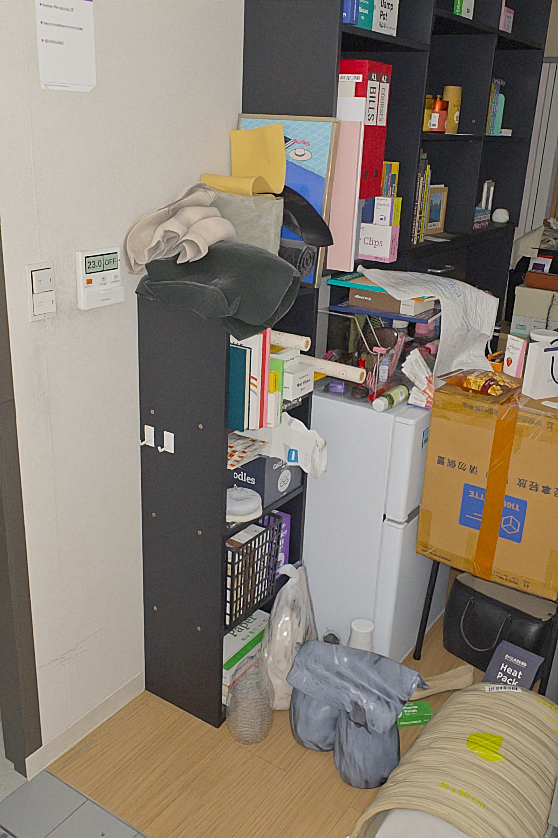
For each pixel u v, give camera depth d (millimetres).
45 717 1985
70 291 1727
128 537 2093
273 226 1847
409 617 2401
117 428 1957
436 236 2794
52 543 1862
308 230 1959
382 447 2124
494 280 3413
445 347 2078
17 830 1844
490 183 3203
